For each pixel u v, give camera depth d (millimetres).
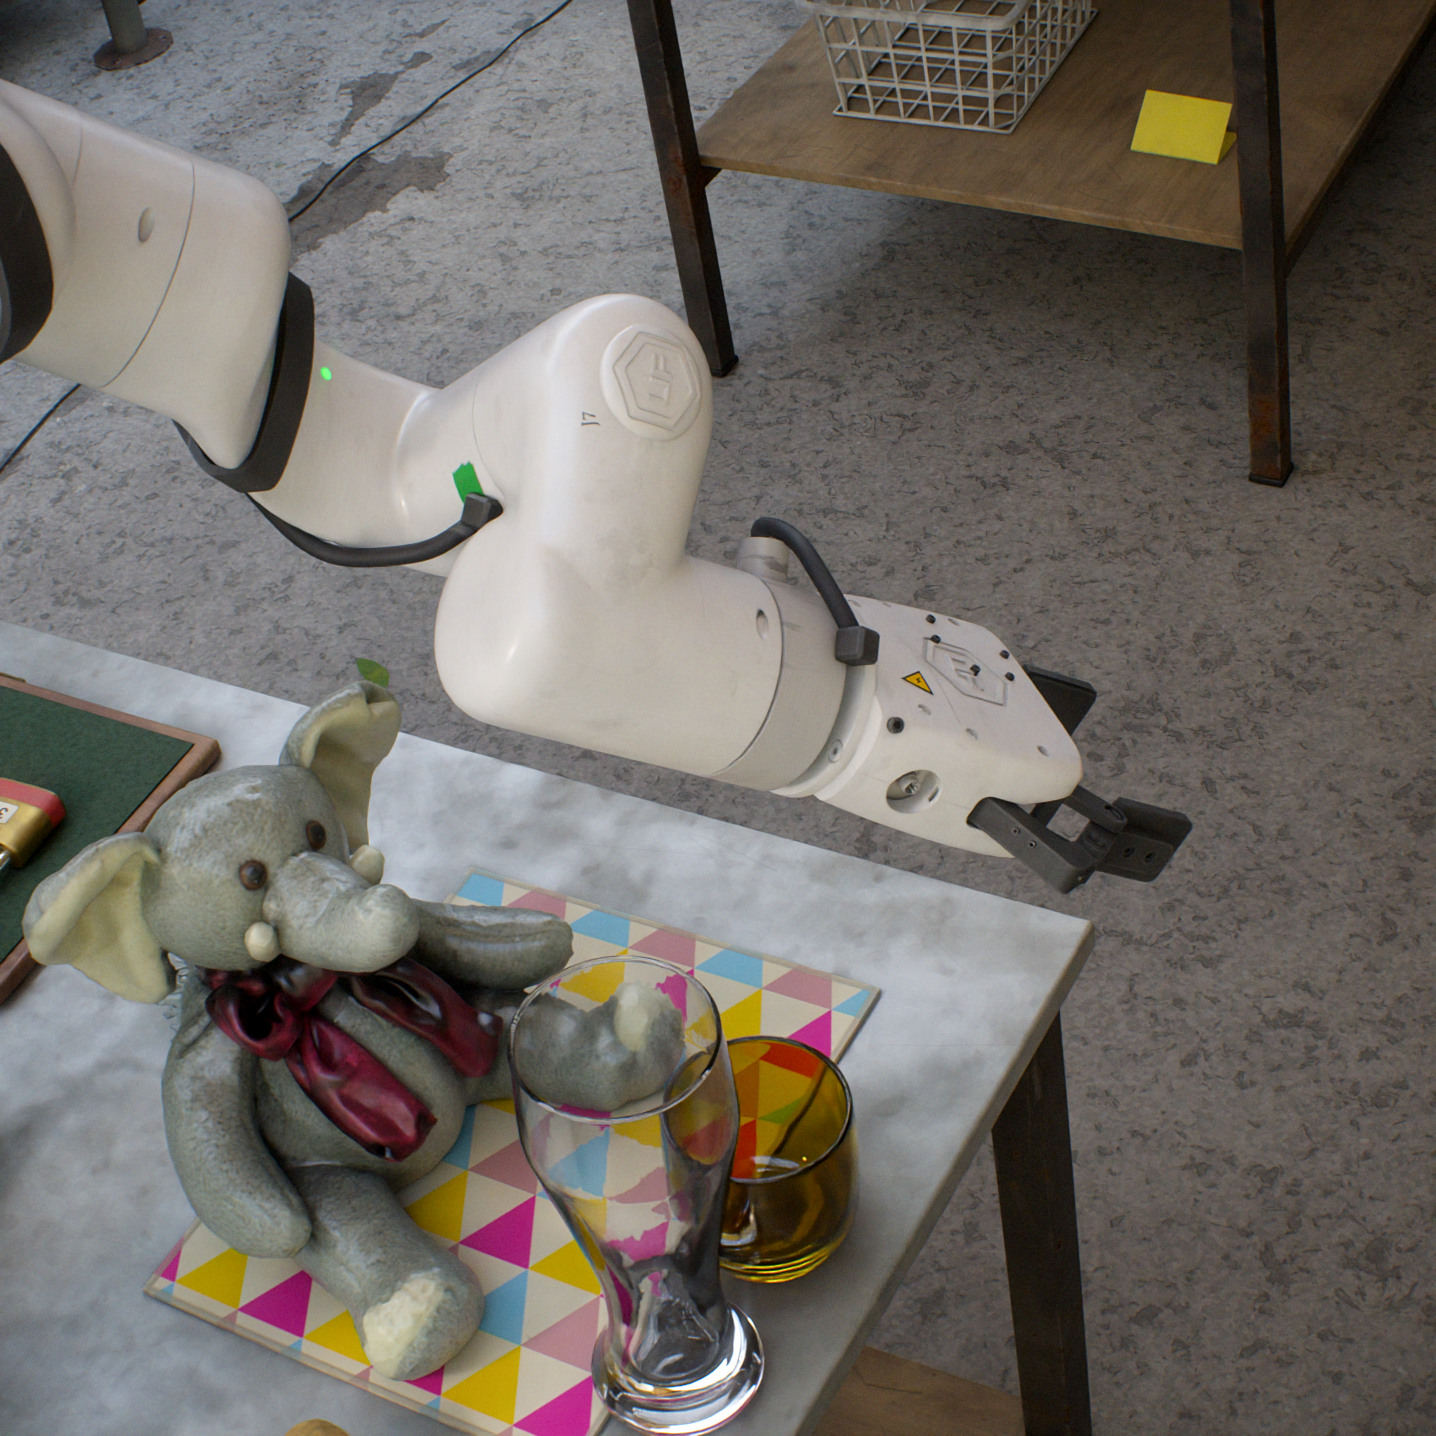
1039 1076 1239
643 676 888
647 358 888
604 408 881
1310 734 2084
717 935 1240
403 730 2256
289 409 899
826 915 1239
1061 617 2237
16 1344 1114
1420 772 2032
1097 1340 1690
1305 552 2253
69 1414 1081
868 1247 1091
